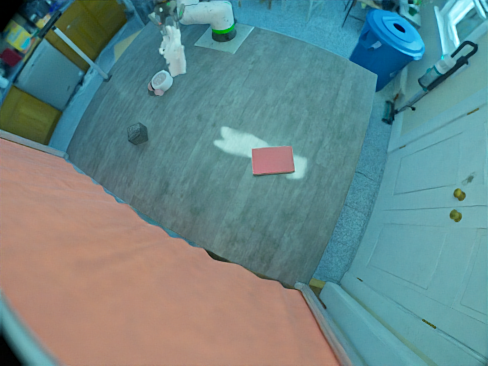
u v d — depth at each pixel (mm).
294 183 895
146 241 652
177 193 894
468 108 698
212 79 970
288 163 874
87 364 123
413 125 1340
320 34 1878
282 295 684
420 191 1052
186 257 671
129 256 455
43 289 168
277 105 945
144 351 200
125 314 252
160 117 945
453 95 860
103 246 421
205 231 871
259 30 1019
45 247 248
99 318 206
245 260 854
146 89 973
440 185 864
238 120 936
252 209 882
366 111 941
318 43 1855
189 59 994
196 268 647
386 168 1632
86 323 180
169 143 926
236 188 894
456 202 697
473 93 673
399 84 1628
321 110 941
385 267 1093
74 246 325
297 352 341
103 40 1789
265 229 871
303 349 364
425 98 1214
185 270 572
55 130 1776
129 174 908
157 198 892
